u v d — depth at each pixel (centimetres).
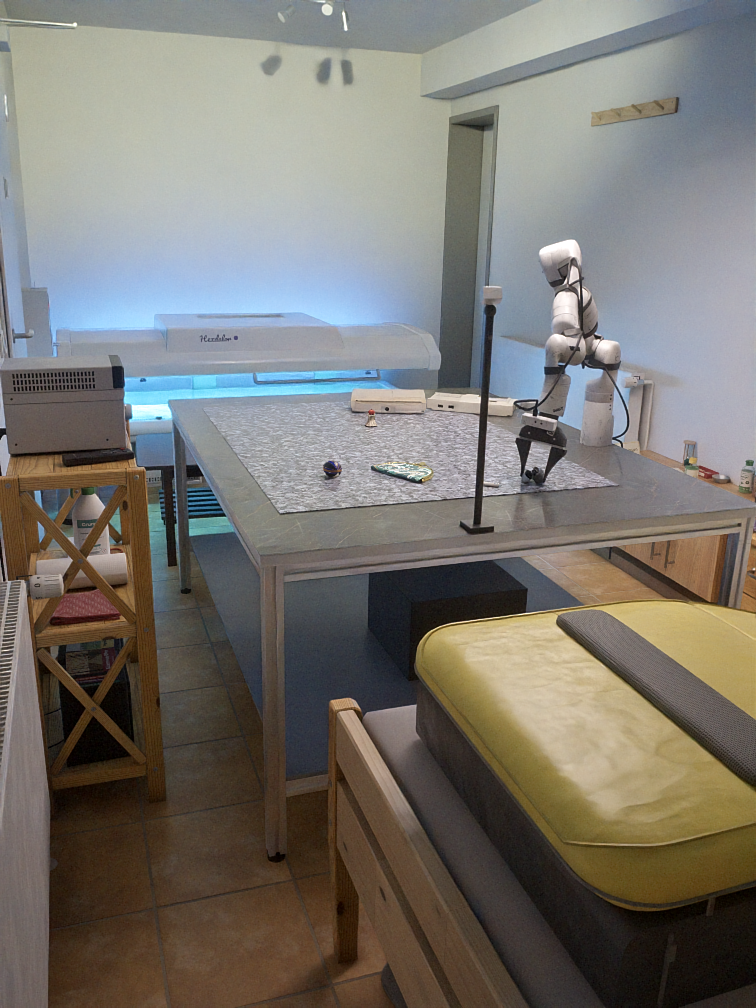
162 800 229.3
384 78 580.8
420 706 150.1
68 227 546.6
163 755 249.4
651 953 96.5
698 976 100.5
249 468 245.4
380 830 140.4
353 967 179.5
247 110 559.6
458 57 531.2
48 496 476.8
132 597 227.7
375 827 142.9
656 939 96.1
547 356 230.3
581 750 110.9
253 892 199.1
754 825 98.6
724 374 367.6
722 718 115.7
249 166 570.2
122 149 543.2
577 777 105.5
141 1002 169.8
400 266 622.8
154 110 542.4
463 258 632.7
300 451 264.7
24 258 489.1
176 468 340.8
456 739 135.8
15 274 347.8
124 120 538.7
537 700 122.3
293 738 217.7
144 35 528.2
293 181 581.9
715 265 367.3
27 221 538.1
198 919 190.9
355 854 157.4
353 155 589.3
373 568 193.4
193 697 280.2
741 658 136.3
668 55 384.0
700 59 365.1
